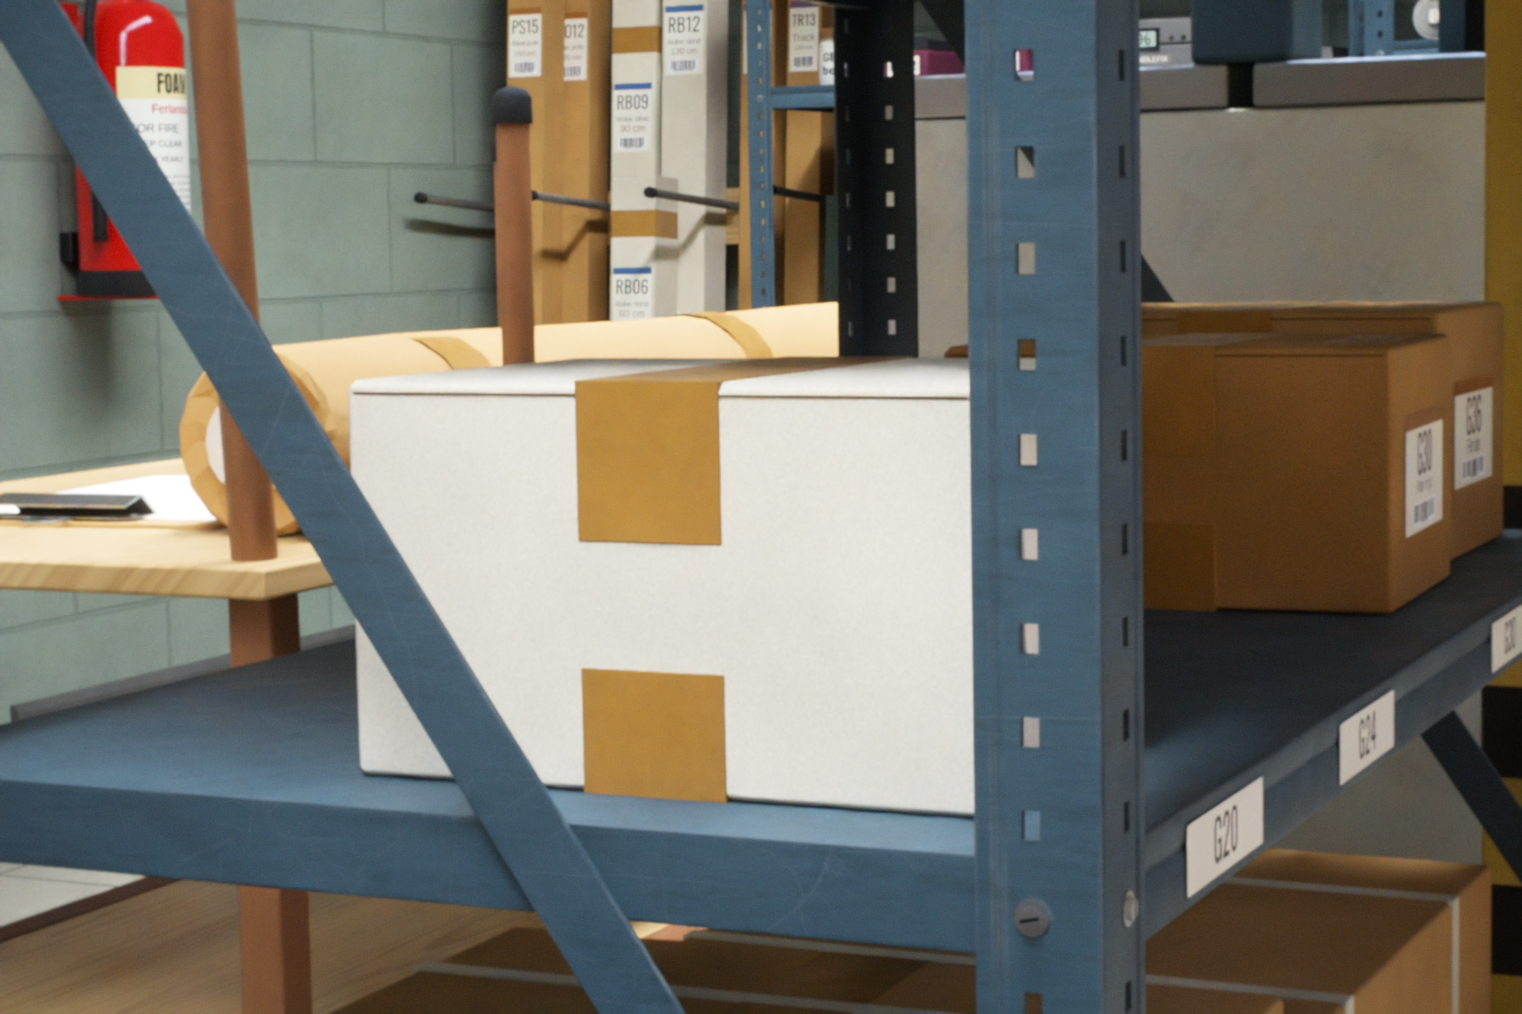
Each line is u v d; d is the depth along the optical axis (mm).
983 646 814
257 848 927
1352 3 3851
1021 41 793
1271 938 1459
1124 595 817
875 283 1803
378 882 909
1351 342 1326
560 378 937
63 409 3882
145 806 944
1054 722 807
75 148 926
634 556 911
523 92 1829
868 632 880
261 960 1622
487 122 4868
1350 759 1069
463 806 908
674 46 4670
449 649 885
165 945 2092
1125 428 814
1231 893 1558
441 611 942
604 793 923
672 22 4670
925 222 2037
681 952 1290
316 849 917
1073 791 807
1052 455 800
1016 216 799
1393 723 1132
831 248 4319
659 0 4692
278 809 922
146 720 1081
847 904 841
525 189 1834
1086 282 792
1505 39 1708
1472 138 1874
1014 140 797
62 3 3855
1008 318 802
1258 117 1931
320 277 4427
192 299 913
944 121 2025
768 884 851
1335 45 4387
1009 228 800
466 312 4820
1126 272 812
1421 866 1615
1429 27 3737
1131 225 818
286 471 904
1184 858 883
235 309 906
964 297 2030
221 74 1564
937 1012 1179
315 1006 1918
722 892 858
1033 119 794
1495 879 1755
